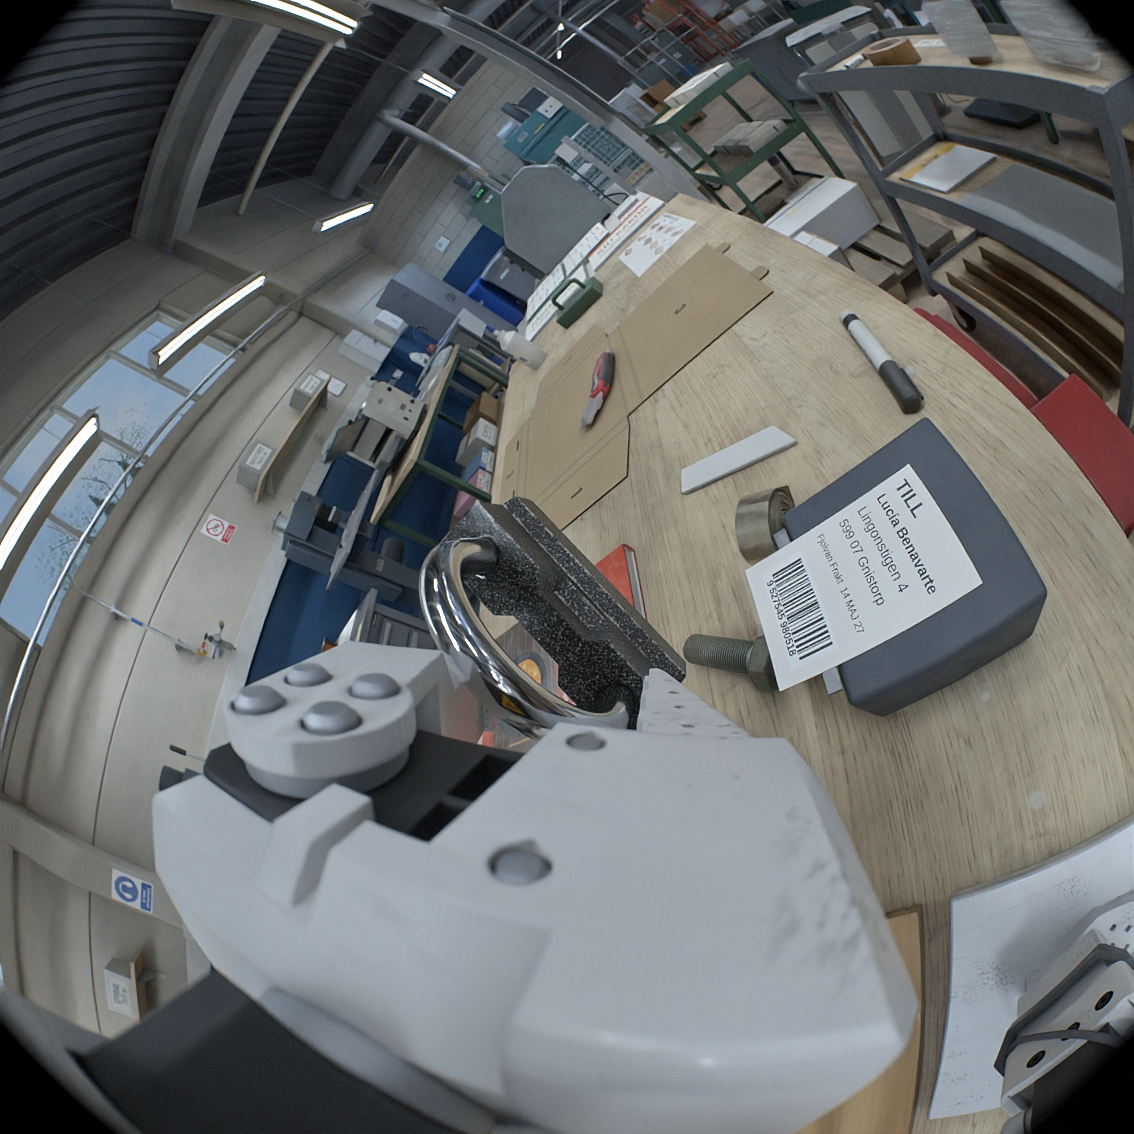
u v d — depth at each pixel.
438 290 4.611
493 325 5.037
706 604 0.351
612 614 0.132
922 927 0.115
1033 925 0.060
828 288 0.353
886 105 0.701
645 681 0.093
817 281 0.369
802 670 0.191
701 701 0.077
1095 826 0.064
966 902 0.099
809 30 0.633
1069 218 0.218
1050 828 0.088
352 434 2.487
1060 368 0.467
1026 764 0.118
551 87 0.583
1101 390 0.351
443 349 3.656
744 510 0.288
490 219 4.305
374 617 1.798
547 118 3.202
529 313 1.451
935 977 0.089
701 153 1.177
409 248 4.969
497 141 3.866
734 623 0.321
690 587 0.372
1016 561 0.119
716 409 0.433
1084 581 0.119
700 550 0.380
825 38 0.582
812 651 0.191
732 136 1.312
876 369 0.276
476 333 4.262
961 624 0.134
